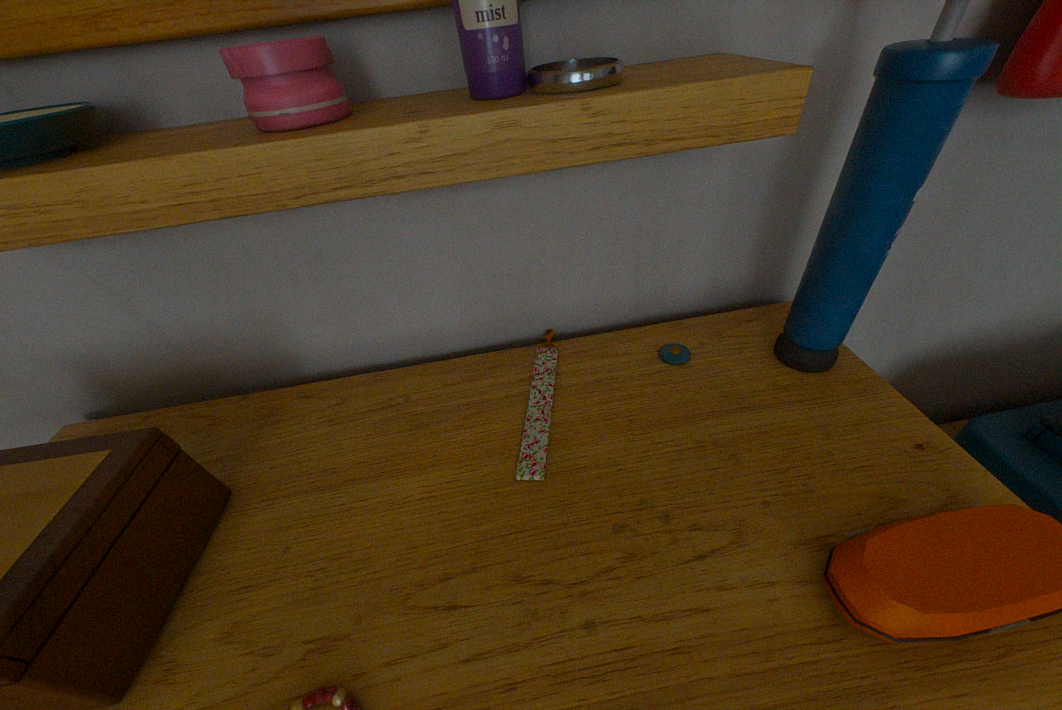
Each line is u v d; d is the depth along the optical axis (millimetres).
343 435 412
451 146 250
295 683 258
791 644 249
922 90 256
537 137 254
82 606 242
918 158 279
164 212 249
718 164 405
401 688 251
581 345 483
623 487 339
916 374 694
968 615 220
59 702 237
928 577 233
